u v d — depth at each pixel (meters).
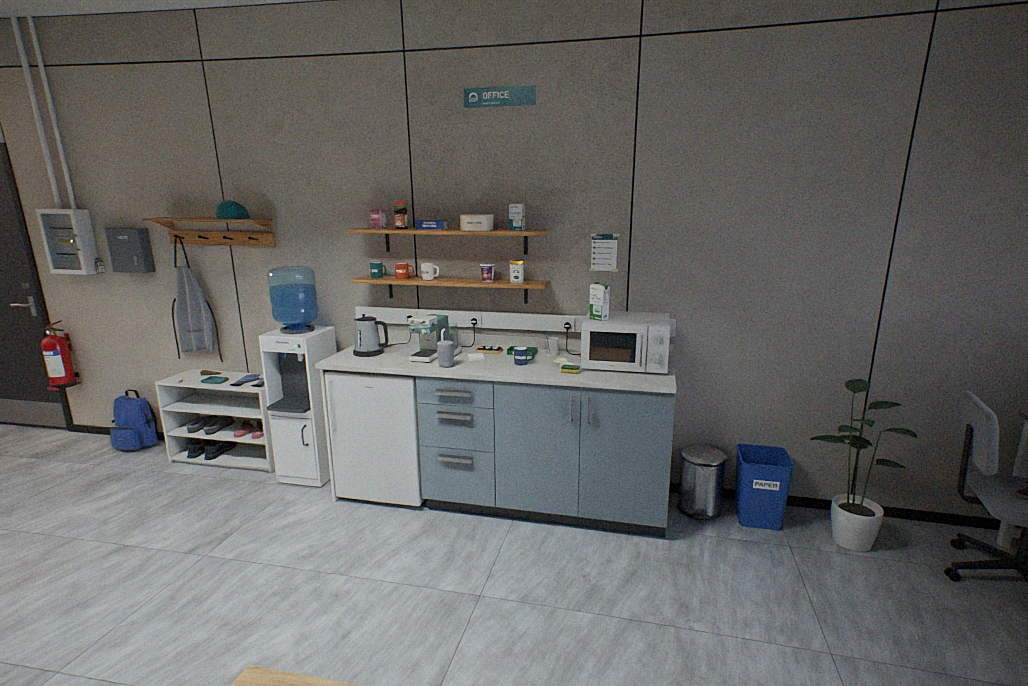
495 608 2.627
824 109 2.926
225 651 2.407
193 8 3.533
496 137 3.320
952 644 2.445
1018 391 3.063
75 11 3.653
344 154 3.552
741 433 3.444
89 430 4.594
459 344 3.676
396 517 3.365
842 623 2.548
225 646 2.433
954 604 2.676
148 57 3.678
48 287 4.329
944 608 2.650
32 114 3.973
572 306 3.475
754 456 3.385
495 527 3.257
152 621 2.584
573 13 3.068
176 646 2.440
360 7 3.307
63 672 2.330
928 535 3.199
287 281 3.872
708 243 3.209
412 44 3.294
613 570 2.886
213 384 3.868
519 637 2.457
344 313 3.838
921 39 2.772
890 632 2.502
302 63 3.466
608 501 3.103
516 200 3.387
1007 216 2.876
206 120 3.701
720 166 3.096
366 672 2.290
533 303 3.526
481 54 3.223
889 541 3.140
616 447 3.012
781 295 3.195
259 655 2.383
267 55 3.502
